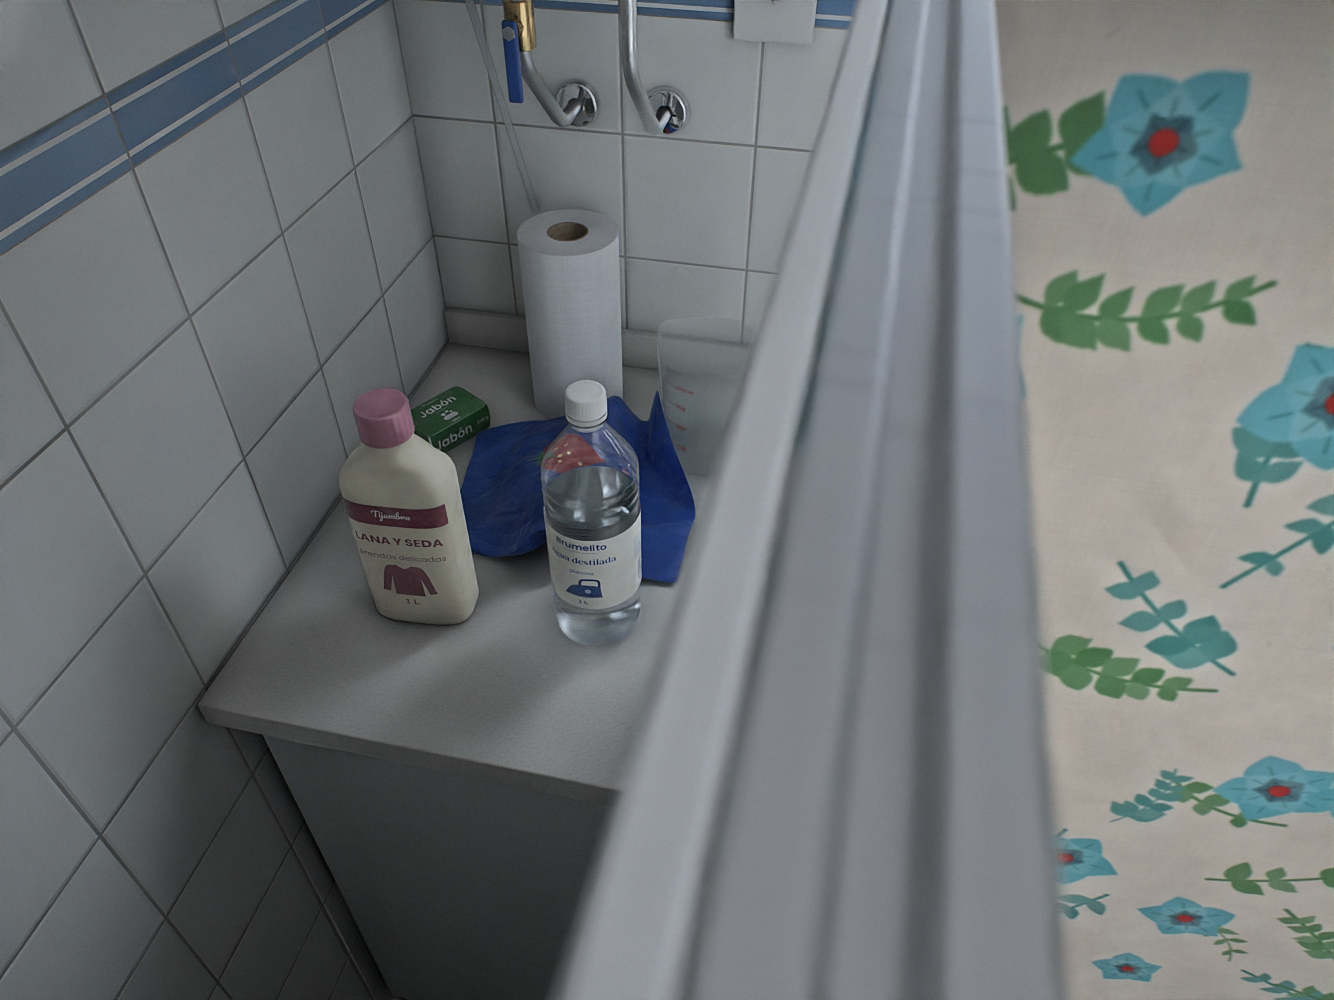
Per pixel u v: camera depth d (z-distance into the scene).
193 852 0.885
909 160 0.127
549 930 1.117
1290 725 0.507
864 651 0.070
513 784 0.820
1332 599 0.445
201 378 0.794
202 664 0.855
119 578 0.734
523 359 1.255
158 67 0.694
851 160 0.126
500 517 1.012
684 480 1.031
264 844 1.010
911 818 0.060
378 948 1.287
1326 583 0.440
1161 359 0.386
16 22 0.576
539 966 1.201
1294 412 0.388
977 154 0.126
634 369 1.239
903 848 0.059
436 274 1.219
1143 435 0.411
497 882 1.059
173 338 0.754
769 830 0.055
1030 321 0.388
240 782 0.946
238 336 0.835
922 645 0.071
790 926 0.051
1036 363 0.400
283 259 0.884
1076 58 0.321
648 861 0.053
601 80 1.018
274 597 0.944
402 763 0.922
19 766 0.665
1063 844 0.629
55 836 0.709
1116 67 0.320
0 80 0.571
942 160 0.136
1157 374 0.391
